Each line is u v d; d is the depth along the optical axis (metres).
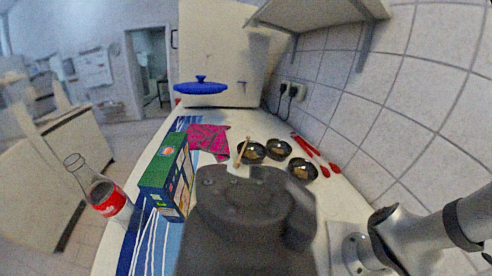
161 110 3.041
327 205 0.240
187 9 0.371
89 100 1.688
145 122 2.346
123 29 1.236
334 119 0.371
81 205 0.618
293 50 0.520
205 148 0.366
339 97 0.338
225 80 0.639
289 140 0.498
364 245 0.113
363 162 0.267
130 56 1.658
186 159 0.216
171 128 0.477
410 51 0.098
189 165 0.238
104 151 1.064
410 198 0.126
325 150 0.421
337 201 0.248
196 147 0.369
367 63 0.215
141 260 0.114
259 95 0.738
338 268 0.115
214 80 0.625
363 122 0.264
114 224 0.144
